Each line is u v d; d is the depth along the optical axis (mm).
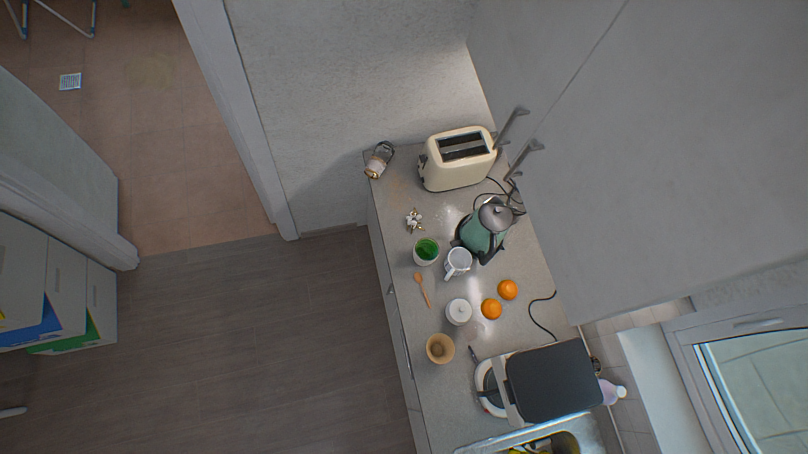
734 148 529
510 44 1025
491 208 1446
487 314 1505
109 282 2166
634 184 712
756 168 505
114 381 2066
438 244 1607
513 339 1505
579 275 911
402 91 1457
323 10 1082
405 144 1788
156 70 2789
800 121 452
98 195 2198
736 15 496
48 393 2012
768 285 850
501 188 1740
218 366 2159
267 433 2072
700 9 539
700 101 565
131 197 2438
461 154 1600
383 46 1245
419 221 1634
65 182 1900
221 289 2307
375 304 2380
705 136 567
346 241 2501
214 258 2366
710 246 589
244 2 1006
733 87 516
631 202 726
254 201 2525
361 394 2195
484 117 1746
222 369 2157
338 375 2216
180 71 2809
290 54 1189
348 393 2189
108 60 2773
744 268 542
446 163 1531
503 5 1027
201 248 2378
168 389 2087
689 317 1243
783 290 961
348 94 1403
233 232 2437
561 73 852
